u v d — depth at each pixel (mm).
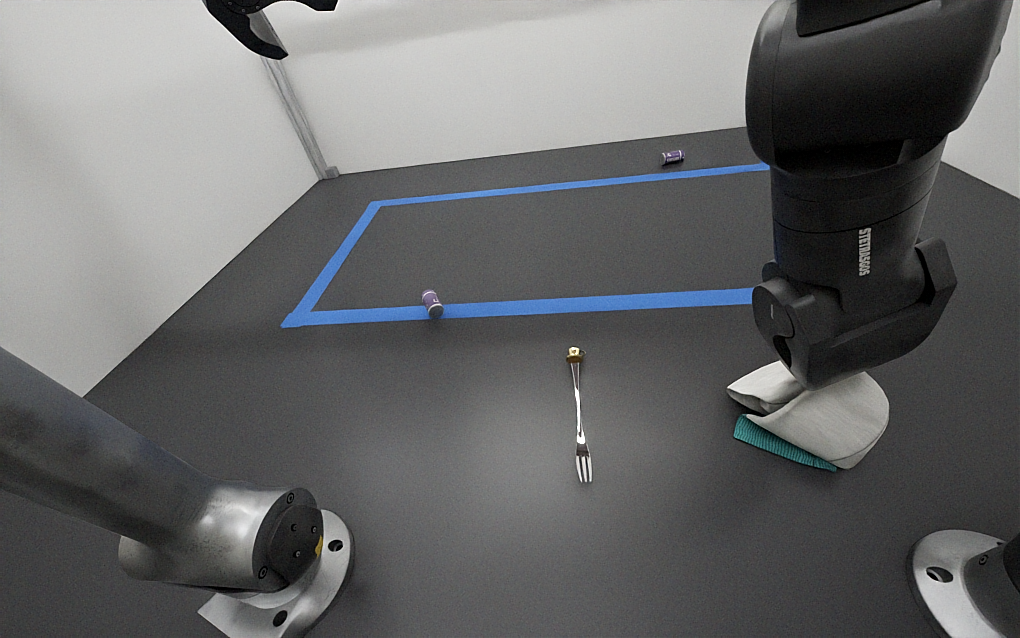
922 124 142
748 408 407
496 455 408
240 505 254
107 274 612
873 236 189
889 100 139
